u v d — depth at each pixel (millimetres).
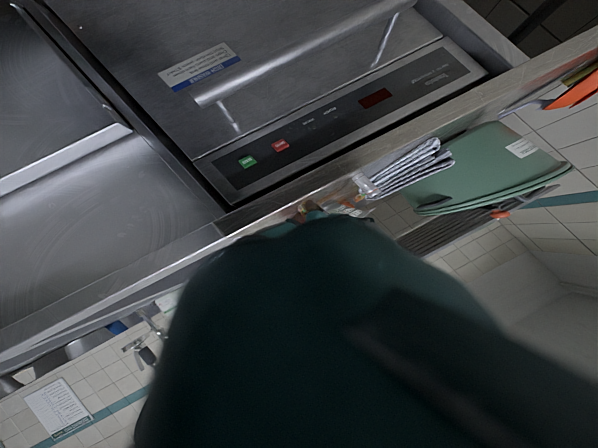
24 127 186
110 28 231
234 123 219
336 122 216
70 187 203
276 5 232
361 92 219
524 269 850
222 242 190
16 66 192
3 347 169
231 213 177
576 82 370
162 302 700
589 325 691
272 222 234
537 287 843
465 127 297
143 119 222
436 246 556
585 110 444
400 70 221
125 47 229
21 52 193
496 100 194
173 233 198
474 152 307
